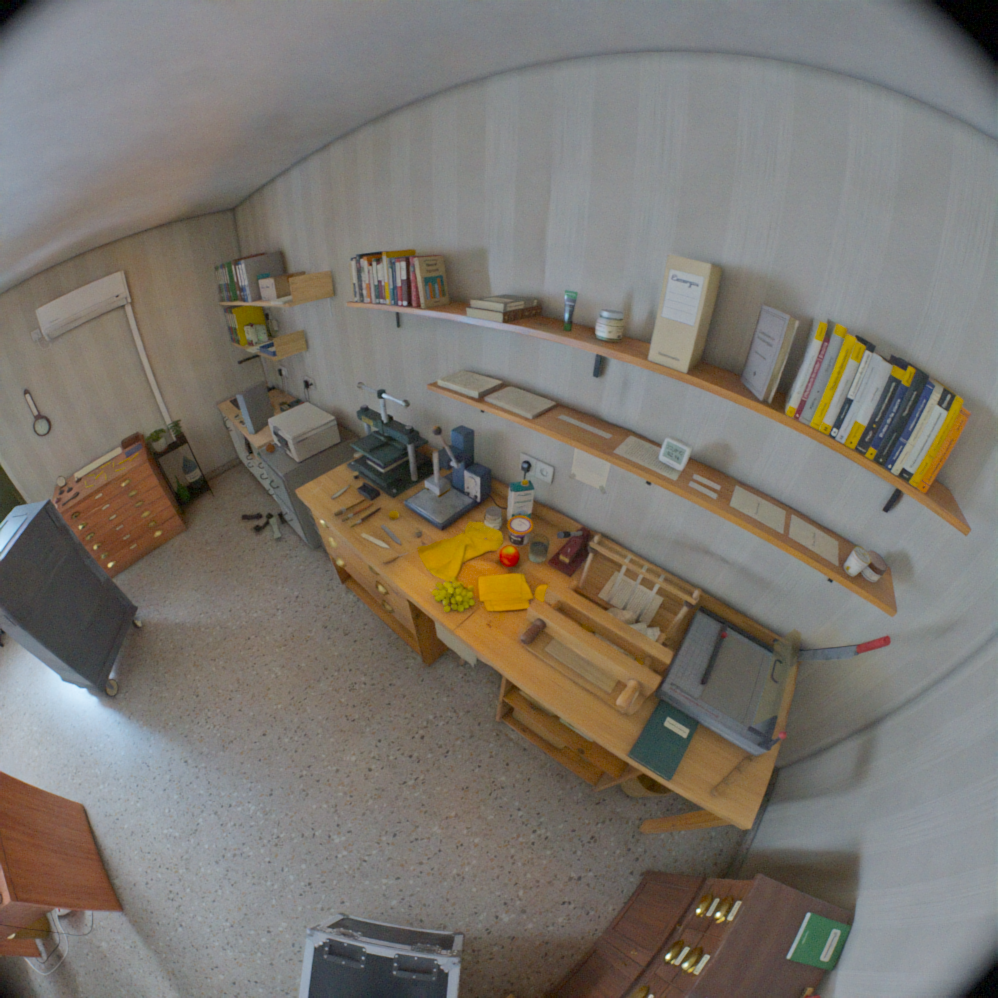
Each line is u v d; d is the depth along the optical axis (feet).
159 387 8.112
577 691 3.326
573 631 3.271
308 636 6.747
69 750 3.662
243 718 5.276
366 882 3.491
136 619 6.165
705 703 2.925
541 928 3.011
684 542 3.904
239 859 3.365
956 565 1.565
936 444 1.222
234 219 7.205
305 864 3.558
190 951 1.805
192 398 9.147
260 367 10.543
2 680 3.979
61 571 4.094
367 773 4.853
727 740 2.757
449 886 3.549
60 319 4.513
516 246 3.351
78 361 5.715
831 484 2.403
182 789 3.997
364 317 5.745
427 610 4.069
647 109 1.691
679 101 1.491
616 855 3.804
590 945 2.718
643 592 4.091
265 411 8.329
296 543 8.689
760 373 2.147
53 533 3.972
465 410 5.319
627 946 2.125
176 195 3.983
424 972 1.877
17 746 3.049
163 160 2.328
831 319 1.805
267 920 2.692
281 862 3.502
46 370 4.996
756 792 2.287
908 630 2.114
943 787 1.004
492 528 4.970
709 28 0.730
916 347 1.353
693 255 2.321
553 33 1.262
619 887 3.396
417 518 5.216
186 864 3.004
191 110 1.515
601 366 3.546
